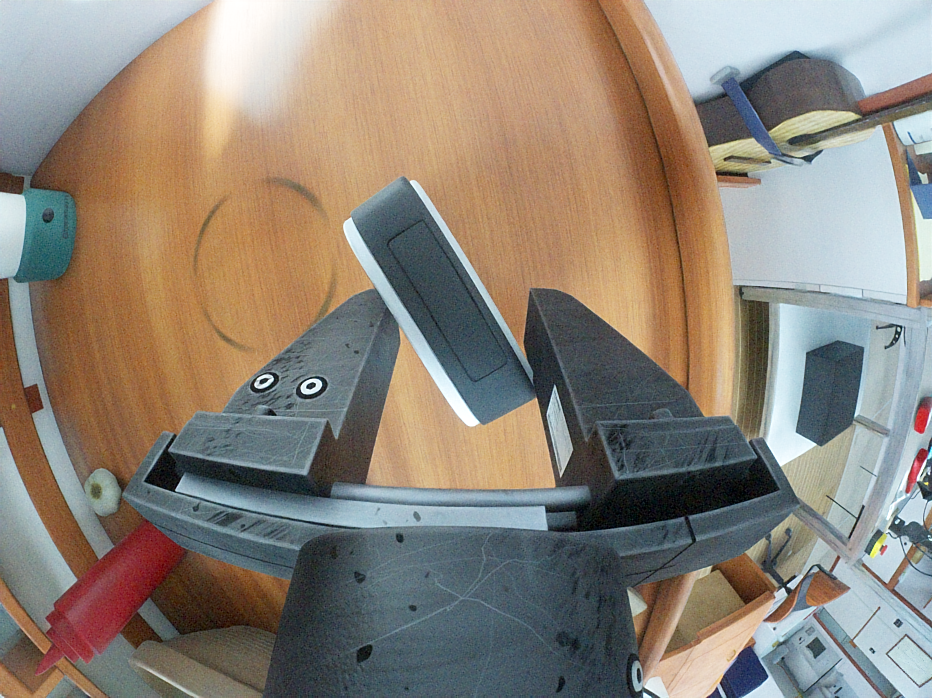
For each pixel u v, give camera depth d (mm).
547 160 156
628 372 77
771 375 910
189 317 183
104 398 203
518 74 145
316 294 176
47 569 135
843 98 125
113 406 203
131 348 190
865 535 322
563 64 141
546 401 93
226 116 154
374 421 93
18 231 104
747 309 1050
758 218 639
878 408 1077
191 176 163
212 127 156
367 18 139
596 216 160
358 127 156
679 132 122
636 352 84
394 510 52
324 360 86
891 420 1039
